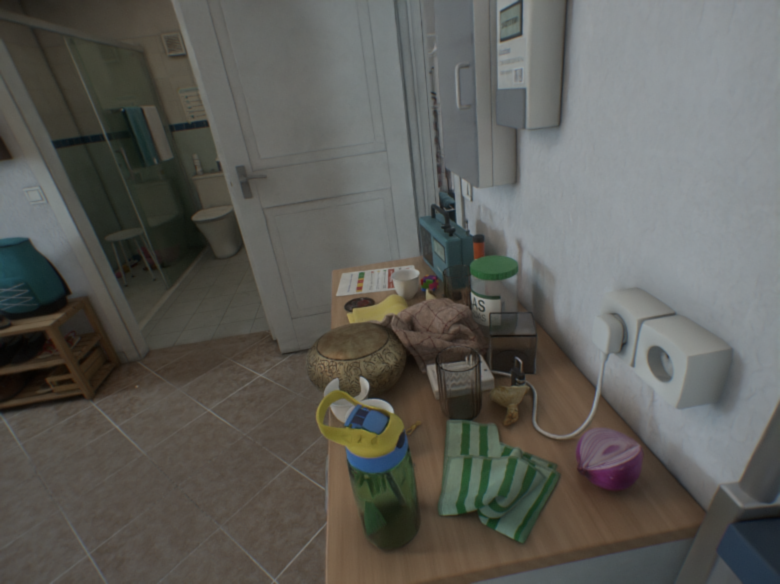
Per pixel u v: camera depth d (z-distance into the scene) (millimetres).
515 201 865
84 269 2289
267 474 1654
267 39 1766
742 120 348
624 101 484
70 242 2218
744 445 400
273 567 1317
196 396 2170
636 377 550
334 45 1815
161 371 2428
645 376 460
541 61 590
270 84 1838
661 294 477
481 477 520
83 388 2223
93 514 1585
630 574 487
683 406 418
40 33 3646
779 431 294
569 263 680
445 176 3963
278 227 2114
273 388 2153
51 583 1367
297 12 1743
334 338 719
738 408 399
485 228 1103
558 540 452
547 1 559
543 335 804
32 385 2362
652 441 539
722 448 427
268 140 1934
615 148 515
